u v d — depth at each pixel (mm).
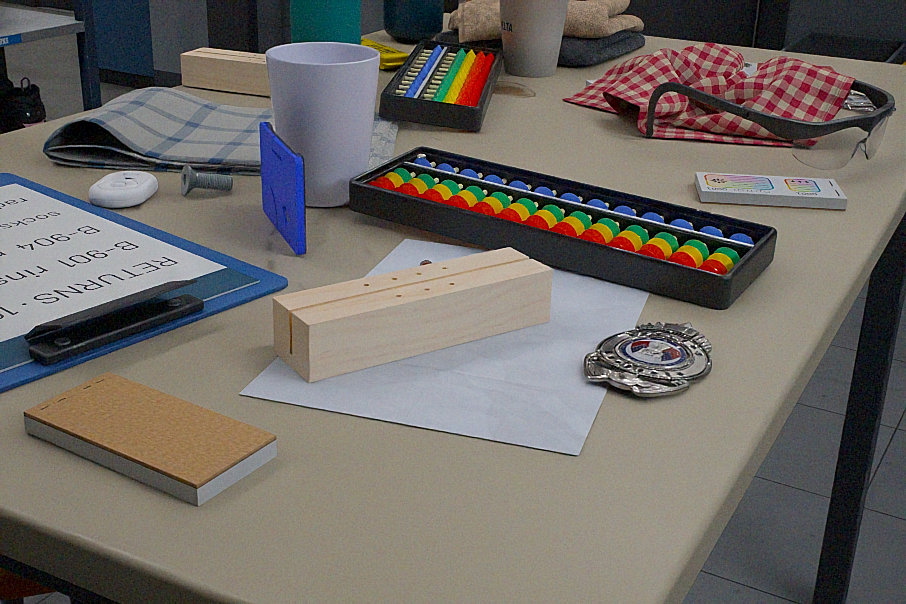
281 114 807
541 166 943
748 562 1706
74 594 534
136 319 623
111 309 597
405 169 821
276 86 799
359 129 812
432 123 1032
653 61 1081
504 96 1170
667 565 447
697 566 473
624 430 544
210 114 1028
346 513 474
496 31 1319
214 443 502
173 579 434
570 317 661
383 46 1306
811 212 851
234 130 998
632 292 698
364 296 599
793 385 599
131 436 505
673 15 2502
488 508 480
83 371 585
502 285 625
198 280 689
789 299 697
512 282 629
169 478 480
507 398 568
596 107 1136
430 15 1398
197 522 465
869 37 2937
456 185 801
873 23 2955
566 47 1299
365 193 790
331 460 512
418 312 600
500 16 1324
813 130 921
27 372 576
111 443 499
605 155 978
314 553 448
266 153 788
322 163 811
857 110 1142
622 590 432
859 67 1354
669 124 1069
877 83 1274
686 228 745
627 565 446
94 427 511
